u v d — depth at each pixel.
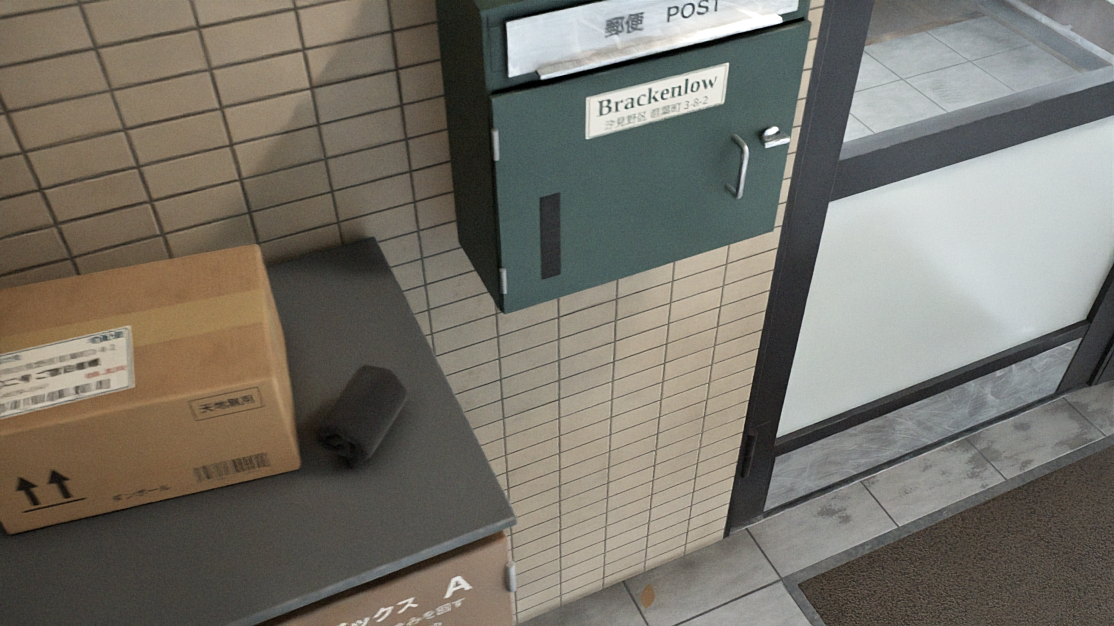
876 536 2.126
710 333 1.635
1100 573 2.053
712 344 1.657
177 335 0.888
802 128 1.416
